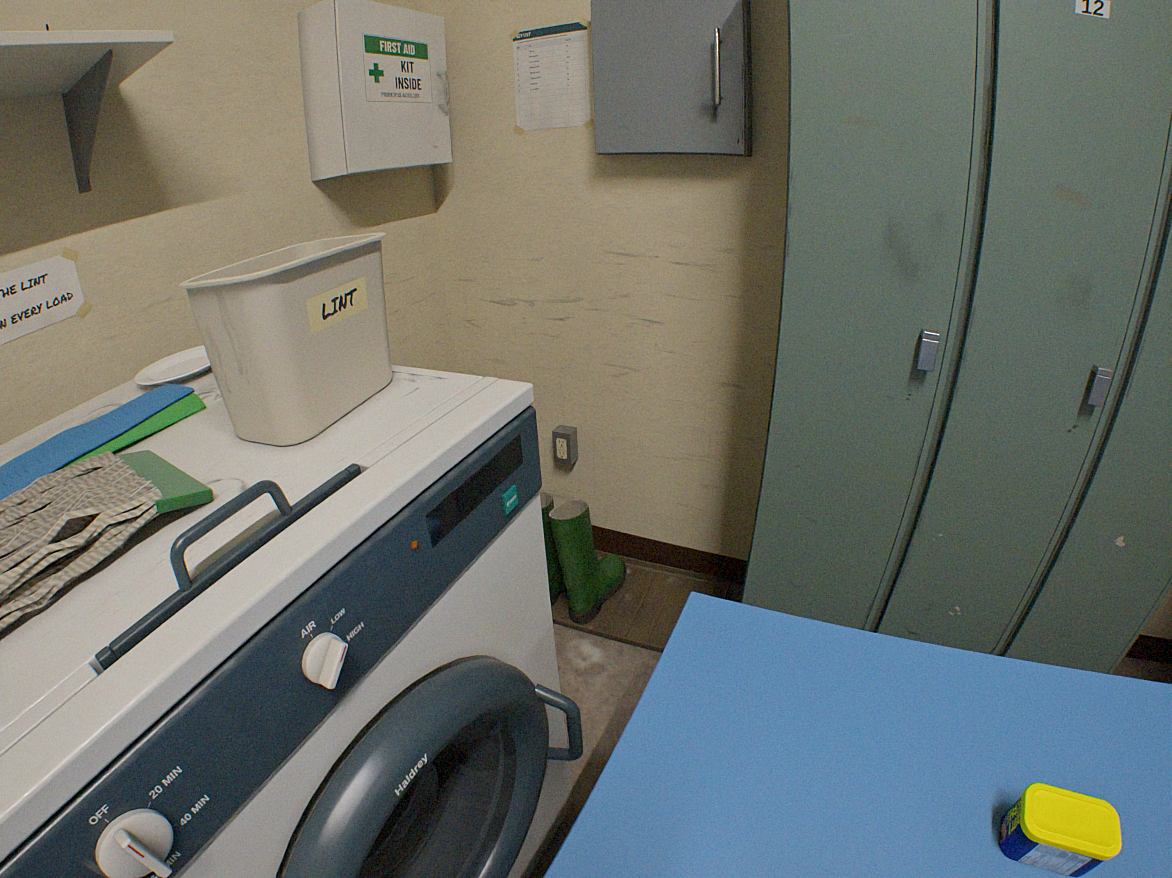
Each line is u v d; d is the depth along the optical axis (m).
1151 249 0.522
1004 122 0.558
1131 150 0.481
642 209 1.302
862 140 0.666
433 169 1.483
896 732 0.440
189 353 0.770
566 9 1.114
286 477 0.436
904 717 0.453
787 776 0.419
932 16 0.532
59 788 0.177
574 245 1.423
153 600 0.296
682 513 1.672
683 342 1.423
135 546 0.346
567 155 1.310
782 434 0.937
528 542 0.658
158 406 0.561
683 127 1.091
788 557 1.044
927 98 0.594
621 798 0.415
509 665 0.610
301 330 0.454
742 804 0.400
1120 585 0.737
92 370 0.746
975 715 0.437
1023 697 0.441
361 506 0.396
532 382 1.686
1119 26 0.415
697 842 0.373
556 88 1.230
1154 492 0.649
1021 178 0.581
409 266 1.498
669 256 1.332
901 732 0.439
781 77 1.014
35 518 0.302
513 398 0.564
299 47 0.955
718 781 0.423
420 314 1.587
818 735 0.452
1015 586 0.846
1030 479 0.759
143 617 0.276
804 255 0.785
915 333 0.759
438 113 1.257
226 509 0.328
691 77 1.027
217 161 0.880
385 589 0.423
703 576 1.713
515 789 0.684
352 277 0.508
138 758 0.222
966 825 0.340
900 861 0.328
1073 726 0.394
